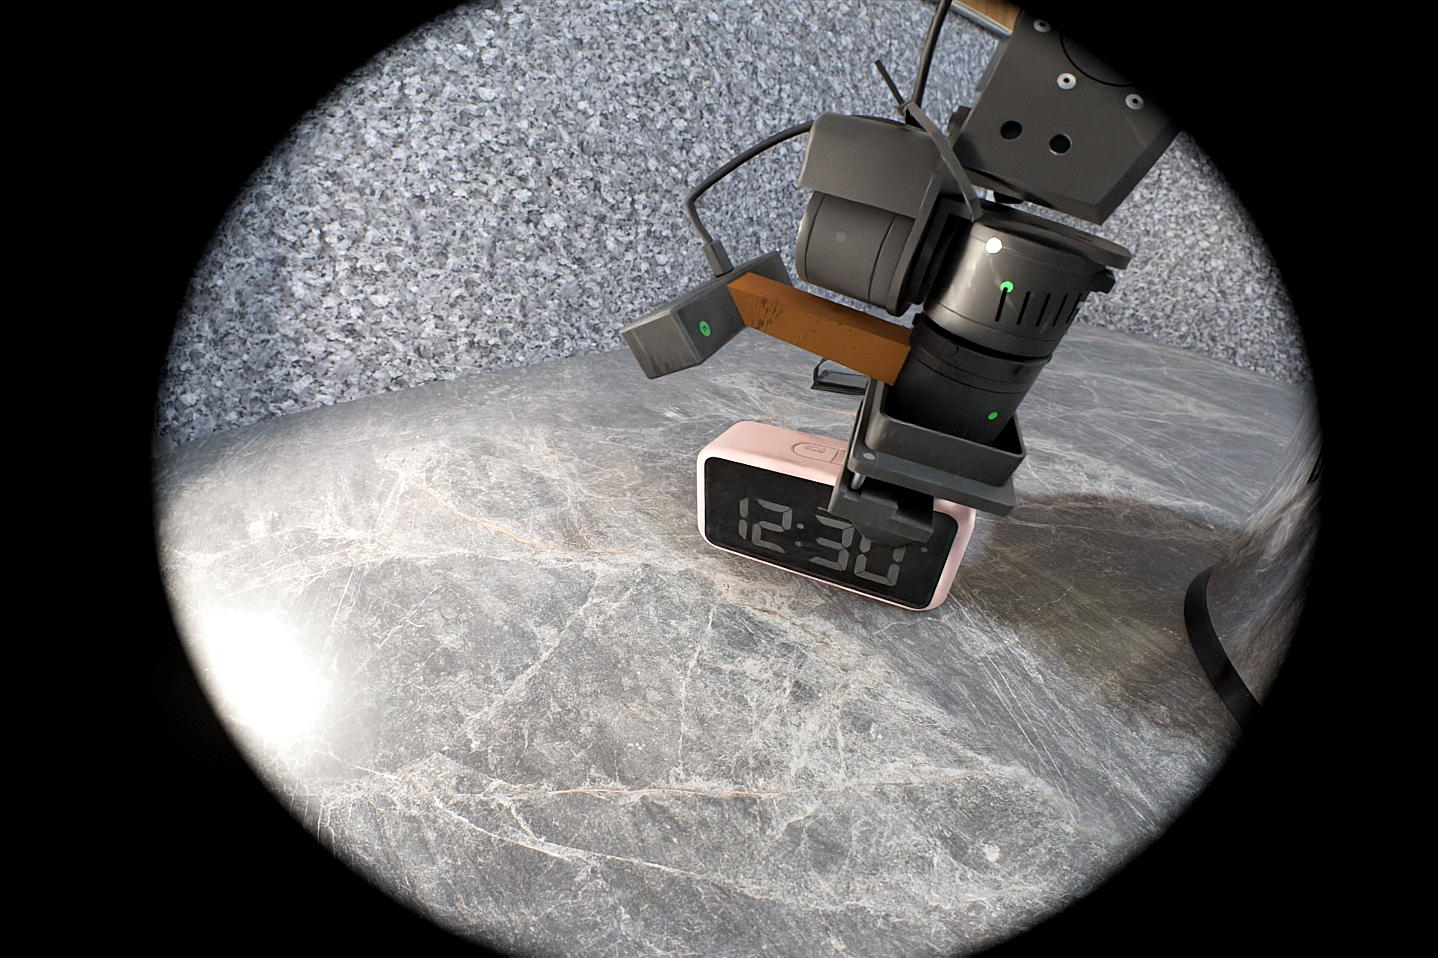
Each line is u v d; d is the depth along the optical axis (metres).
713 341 0.208
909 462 0.211
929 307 0.199
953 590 0.305
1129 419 0.566
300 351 0.499
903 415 0.222
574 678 0.242
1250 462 0.476
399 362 0.571
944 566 0.259
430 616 0.273
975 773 0.201
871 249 0.186
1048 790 0.192
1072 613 0.287
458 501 0.377
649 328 0.198
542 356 0.679
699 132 0.656
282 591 0.280
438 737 0.208
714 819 0.185
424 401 0.553
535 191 0.573
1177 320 0.923
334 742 0.199
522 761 0.202
